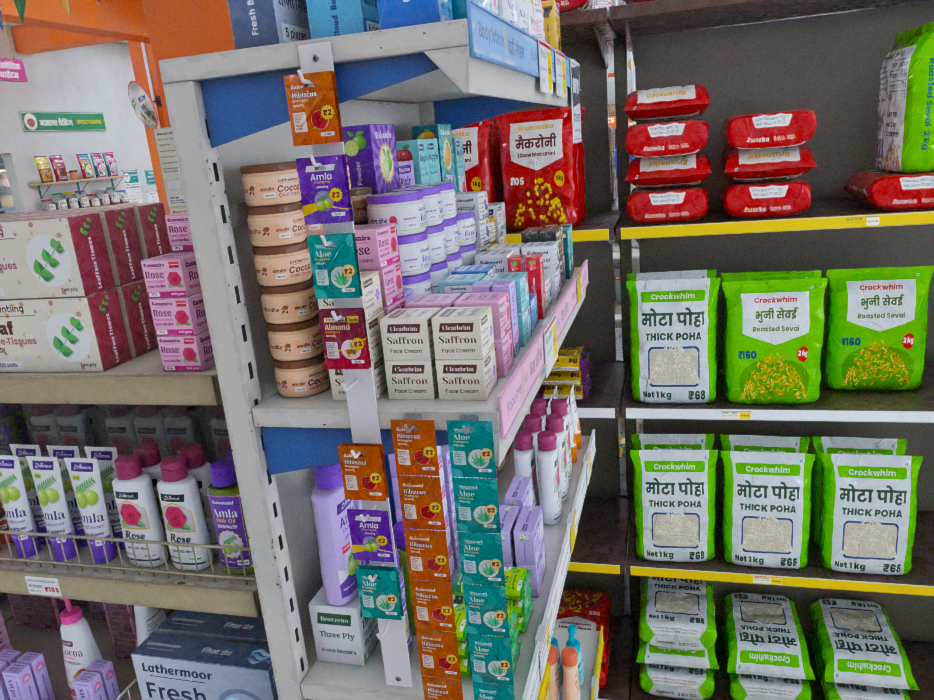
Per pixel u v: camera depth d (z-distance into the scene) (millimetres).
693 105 1768
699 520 2059
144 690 1258
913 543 1942
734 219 1818
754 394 1913
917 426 2205
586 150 2220
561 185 1891
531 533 1193
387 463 1235
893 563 1949
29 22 5729
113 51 8864
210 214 891
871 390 1955
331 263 836
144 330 1140
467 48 760
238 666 1185
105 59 8738
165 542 1112
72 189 8242
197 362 1012
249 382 957
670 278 2038
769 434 2325
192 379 992
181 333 1003
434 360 928
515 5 1129
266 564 1026
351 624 1082
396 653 1008
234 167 981
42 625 1640
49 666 1512
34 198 7751
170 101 862
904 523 1913
